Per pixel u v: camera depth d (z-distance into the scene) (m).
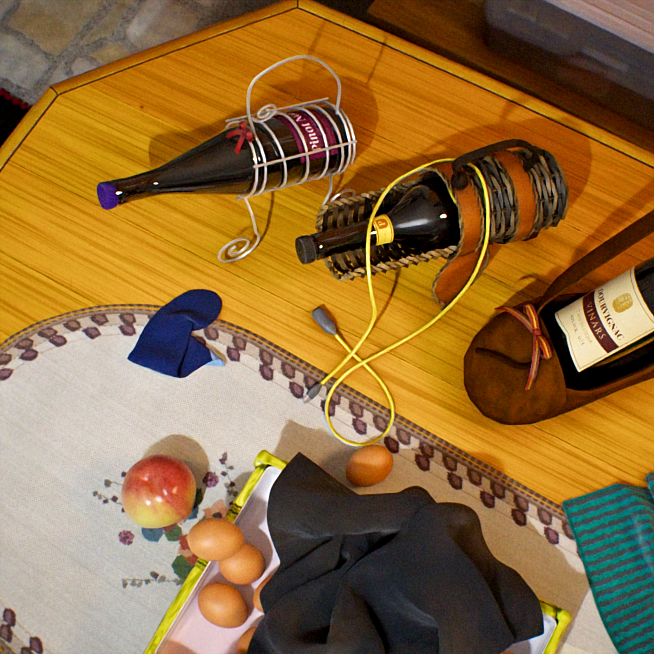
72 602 1.129
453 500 1.173
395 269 1.170
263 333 1.255
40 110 1.382
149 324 1.251
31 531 1.160
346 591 1.003
